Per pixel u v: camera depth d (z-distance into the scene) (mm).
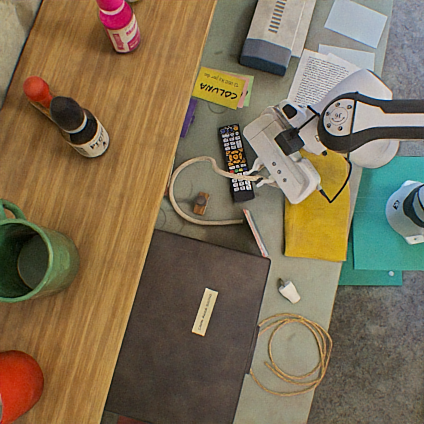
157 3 528
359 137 659
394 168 1238
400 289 1757
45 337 470
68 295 477
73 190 494
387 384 1702
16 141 502
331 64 1108
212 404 823
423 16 1937
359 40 1120
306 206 1054
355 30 1124
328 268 1036
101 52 518
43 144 501
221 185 1065
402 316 1741
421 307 1746
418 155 1839
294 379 999
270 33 1057
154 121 506
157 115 507
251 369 998
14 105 509
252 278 857
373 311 1744
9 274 451
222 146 1067
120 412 820
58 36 521
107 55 518
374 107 650
